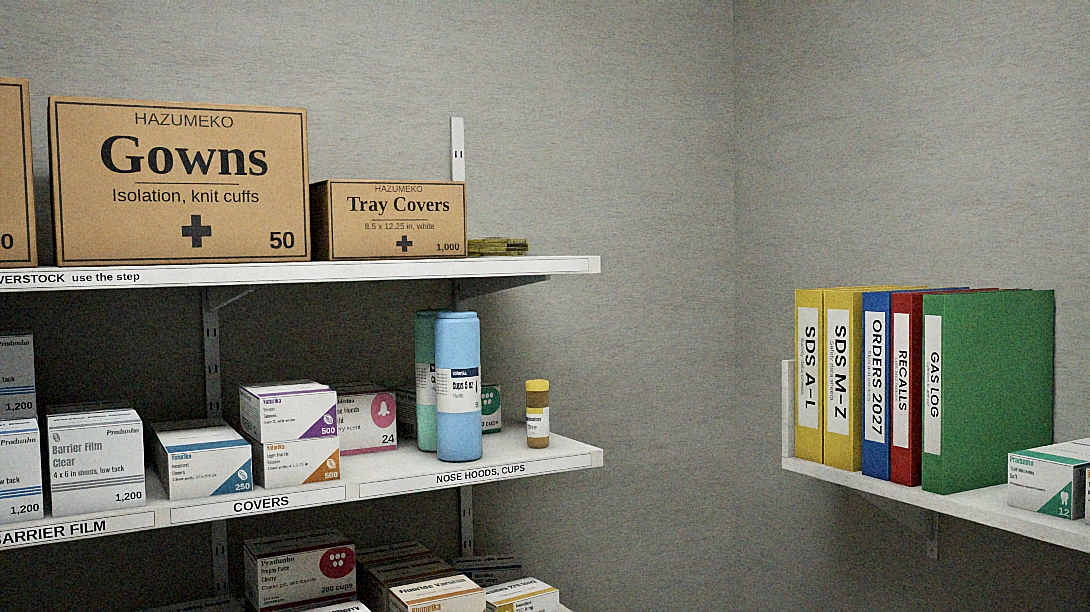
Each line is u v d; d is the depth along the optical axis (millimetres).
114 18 1609
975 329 1452
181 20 1658
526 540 2017
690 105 2159
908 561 1828
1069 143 1511
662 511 2175
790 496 2106
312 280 1376
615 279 2089
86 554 1627
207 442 1392
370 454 1608
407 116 1854
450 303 1913
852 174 1908
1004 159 1612
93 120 1267
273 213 1377
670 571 2193
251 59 1715
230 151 1347
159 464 1439
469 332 1523
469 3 1902
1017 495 1362
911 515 1738
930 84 1735
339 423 1592
